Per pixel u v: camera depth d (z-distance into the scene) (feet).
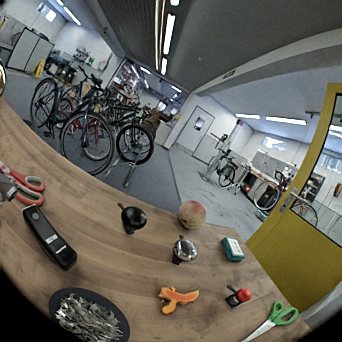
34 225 0.224
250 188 15.204
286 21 2.614
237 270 0.750
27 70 6.095
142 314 0.216
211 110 20.196
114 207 0.854
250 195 14.183
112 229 0.659
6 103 0.523
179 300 0.357
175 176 9.567
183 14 4.912
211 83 10.729
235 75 6.798
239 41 5.046
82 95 14.447
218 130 21.053
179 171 11.117
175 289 0.445
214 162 13.493
